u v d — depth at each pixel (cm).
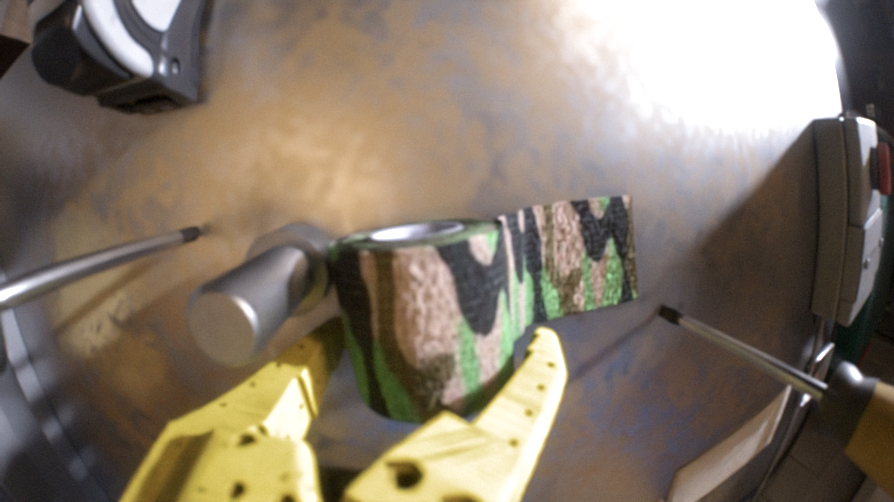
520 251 12.2
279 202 12.0
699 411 17.2
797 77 15.1
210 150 11.3
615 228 13.9
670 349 15.7
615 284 14.4
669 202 14.3
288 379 7.7
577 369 14.9
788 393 20.0
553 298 14.0
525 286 13.6
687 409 16.9
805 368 20.4
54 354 10.7
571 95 12.9
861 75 78.1
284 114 11.5
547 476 15.9
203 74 10.7
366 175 12.3
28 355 10.2
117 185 10.7
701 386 16.8
